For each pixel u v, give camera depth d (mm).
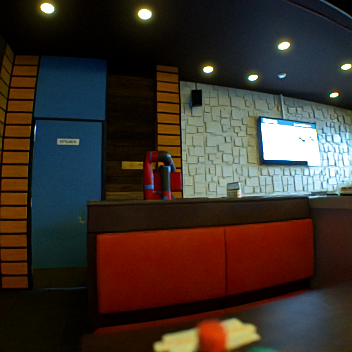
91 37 2429
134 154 2847
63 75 2710
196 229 1131
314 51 2678
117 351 433
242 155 3656
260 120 3720
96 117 2768
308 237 1306
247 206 1250
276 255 1227
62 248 2492
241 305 1161
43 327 1603
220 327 295
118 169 2773
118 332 507
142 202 1091
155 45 2643
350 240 1104
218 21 2246
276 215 1298
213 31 2405
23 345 1320
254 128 3805
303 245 1288
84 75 2783
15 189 2408
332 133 4348
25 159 2472
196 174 3410
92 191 2656
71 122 2677
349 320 466
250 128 3759
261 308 603
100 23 2219
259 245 1203
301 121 3986
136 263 1018
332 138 4336
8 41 2302
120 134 2833
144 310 1057
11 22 2011
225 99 3688
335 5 1556
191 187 3361
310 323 493
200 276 1093
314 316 523
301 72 3221
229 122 3671
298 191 3921
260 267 1189
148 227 1088
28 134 2509
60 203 2543
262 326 510
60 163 2592
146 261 1031
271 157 3693
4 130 2464
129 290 994
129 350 438
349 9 1551
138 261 1021
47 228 2472
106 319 1004
